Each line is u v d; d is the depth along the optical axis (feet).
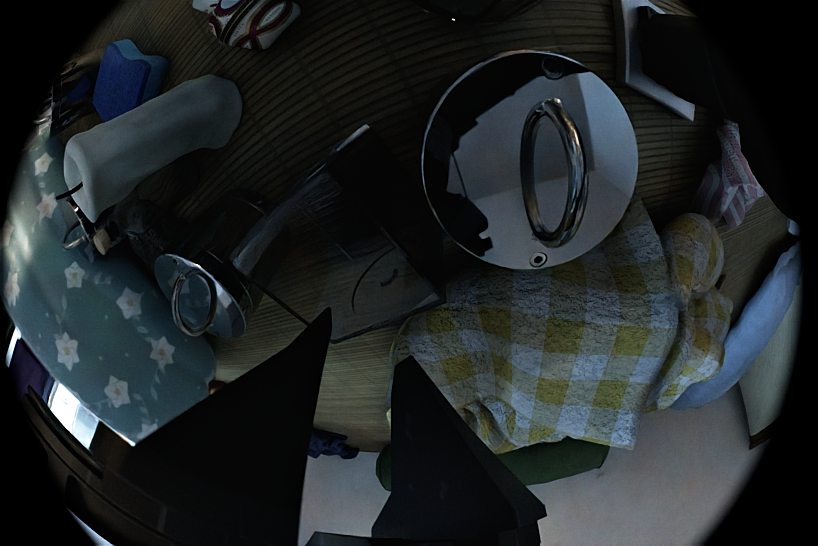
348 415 1.671
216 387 1.591
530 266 0.305
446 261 0.650
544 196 0.238
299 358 0.175
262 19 0.192
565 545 1.268
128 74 0.180
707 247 0.276
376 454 3.167
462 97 0.182
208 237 0.399
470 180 0.239
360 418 1.693
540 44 0.269
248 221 0.483
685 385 0.440
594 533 1.190
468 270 0.554
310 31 0.288
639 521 0.929
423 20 0.275
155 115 0.207
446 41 0.302
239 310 0.431
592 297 0.387
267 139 0.449
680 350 0.297
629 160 0.184
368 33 0.298
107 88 0.170
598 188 0.217
